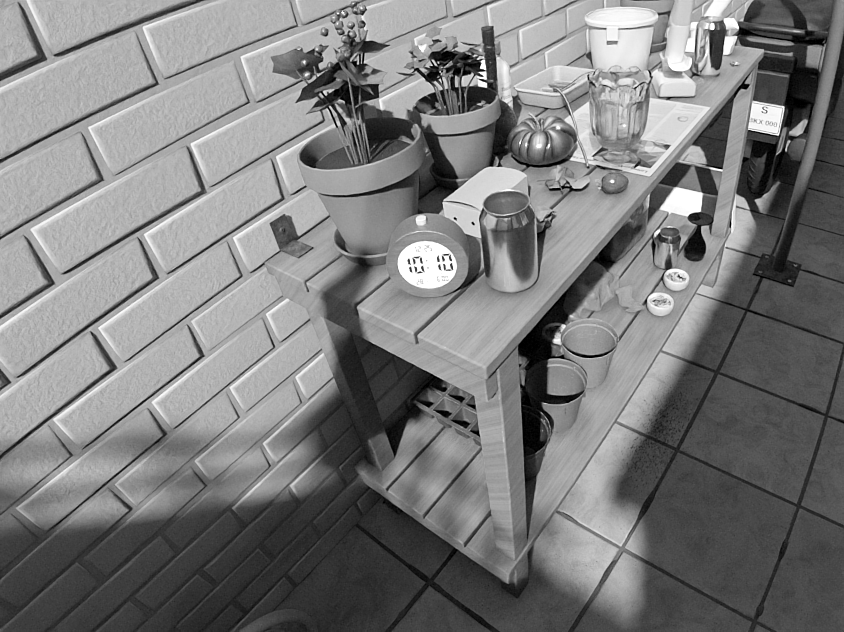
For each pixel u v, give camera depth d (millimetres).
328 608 1123
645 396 1409
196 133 663
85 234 595
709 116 958
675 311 1351
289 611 929
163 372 739
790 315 1526
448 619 1065
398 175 648
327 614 1113
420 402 1233
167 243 681
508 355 601
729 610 964
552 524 1186
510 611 1056
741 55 1198
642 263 1522
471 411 1165
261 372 883
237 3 637
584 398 1196
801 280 1630
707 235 1571
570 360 1174
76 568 719
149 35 571
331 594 1146
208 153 683
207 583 946
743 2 2482
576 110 1055
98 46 535
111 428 705
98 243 611
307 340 941
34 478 635
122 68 563
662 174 829
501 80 932
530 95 1083
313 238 832
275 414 942
